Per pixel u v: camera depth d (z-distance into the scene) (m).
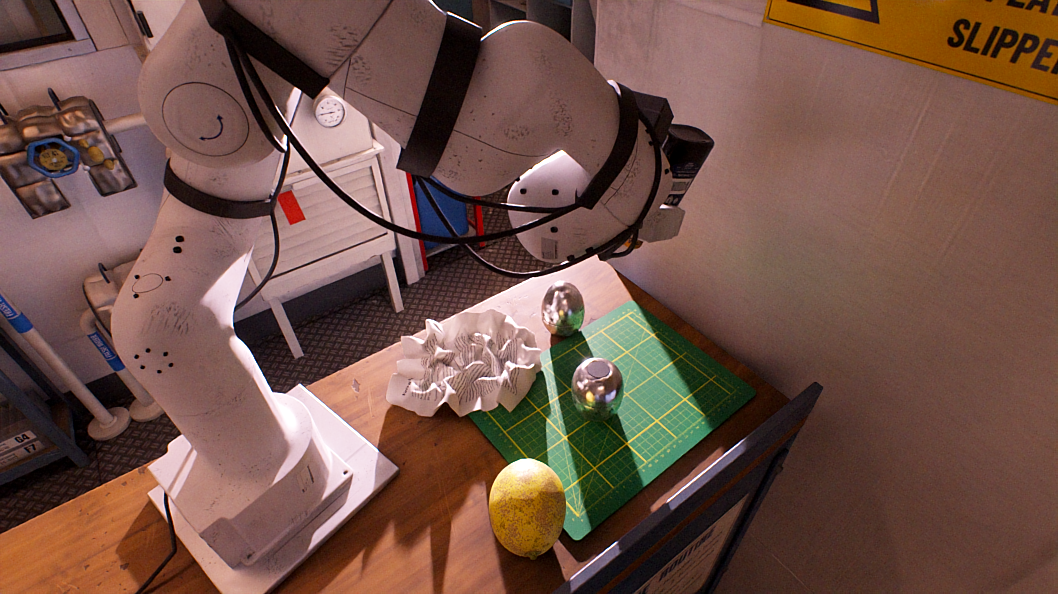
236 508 0.489
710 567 0.830
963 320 0.513
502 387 0.645
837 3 0.490
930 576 0.663
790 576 0.896
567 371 0.708
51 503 1.482
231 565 0.519
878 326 0.588
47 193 1.220
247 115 0.304
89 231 1.450
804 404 0.610
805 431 0.739
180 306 0.402
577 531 0.552
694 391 0.681
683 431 0.638
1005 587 0.586
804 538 0.829
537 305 0.807
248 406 0.475
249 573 0.519
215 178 0.453
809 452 0.748
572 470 0.603
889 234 0.538
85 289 1.413
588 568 0.480
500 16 3.562
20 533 0.558
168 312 0.395
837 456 0.710
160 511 0.566
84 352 1.607
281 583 0.520
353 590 0.515
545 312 0.730
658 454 0.616
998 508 0.558
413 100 0.314
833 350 0.649
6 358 1.489
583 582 0.471
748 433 0.638
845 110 0.525
